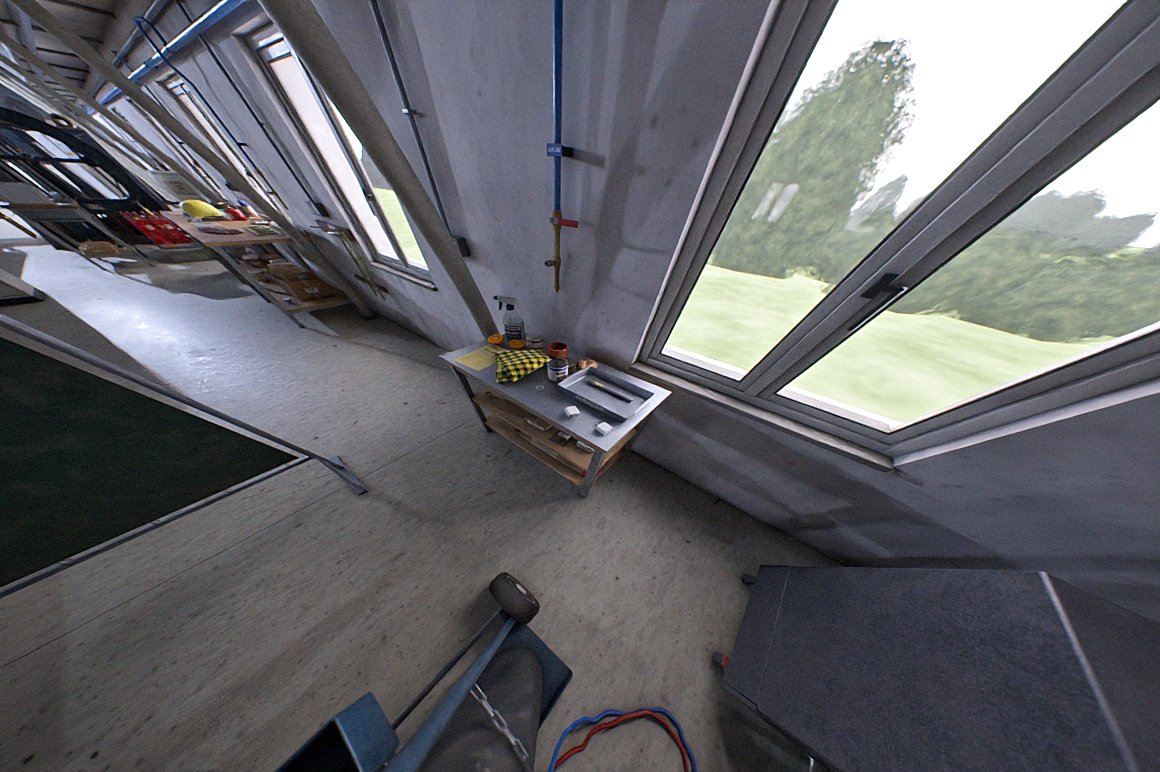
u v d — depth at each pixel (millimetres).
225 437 923
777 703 620
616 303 902
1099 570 618
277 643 868
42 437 653
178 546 1063
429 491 1314
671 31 444
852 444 786
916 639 503
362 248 1872
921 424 667
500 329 1509
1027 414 538
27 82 3788
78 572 978
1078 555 622
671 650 917
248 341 2270
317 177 1533
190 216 2476
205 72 1451
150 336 2232
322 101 1133
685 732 780
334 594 977
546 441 1111
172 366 1942
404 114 875
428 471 1401
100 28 1847
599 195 692
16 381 582
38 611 891
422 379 2014
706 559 1152
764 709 634
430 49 687
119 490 814
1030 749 337
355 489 1279
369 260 1951
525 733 472
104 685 778
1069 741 321
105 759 685
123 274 3267
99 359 636
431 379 2021
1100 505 540
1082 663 351
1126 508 520
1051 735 332
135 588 953
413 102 824
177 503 947
